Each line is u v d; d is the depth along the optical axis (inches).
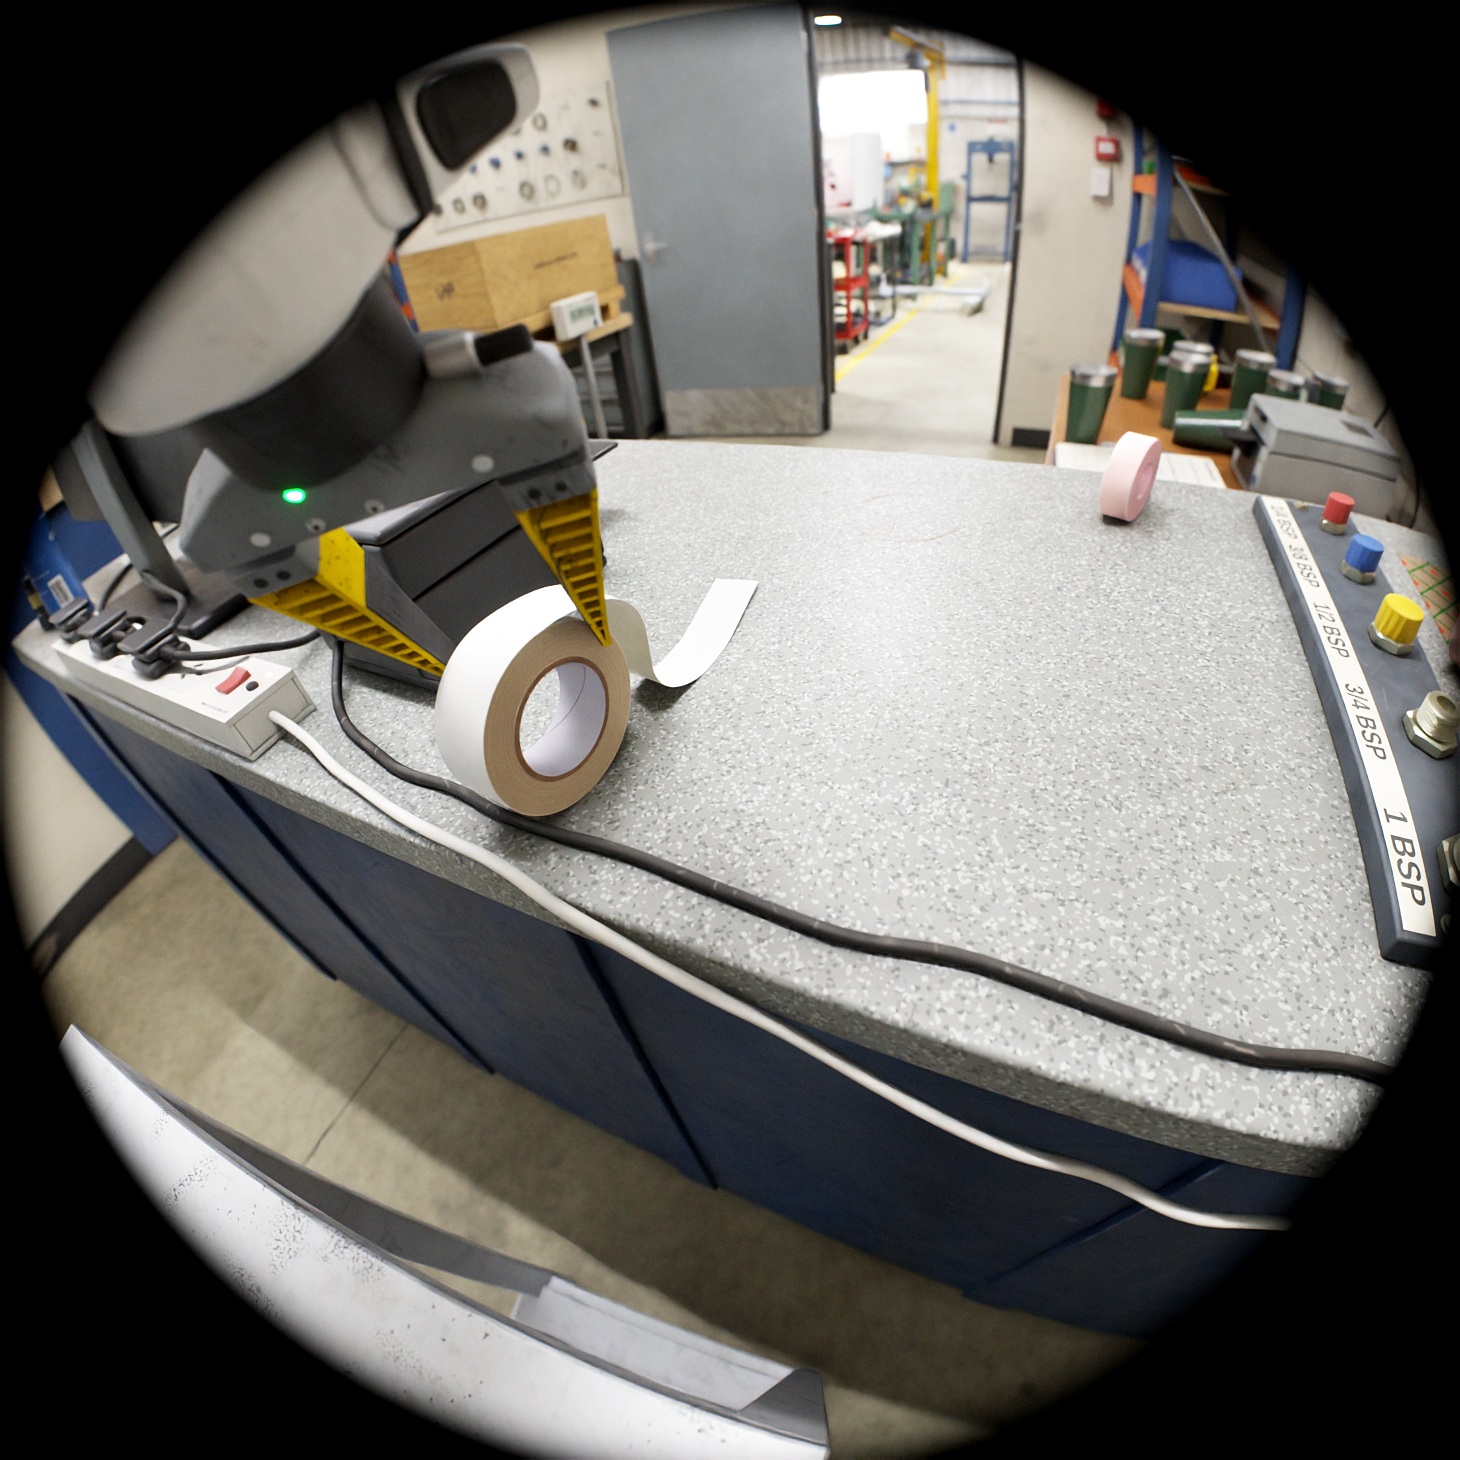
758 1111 20.59
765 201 110.17
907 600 18.16
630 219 124.42
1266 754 12.59
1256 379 47.19
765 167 106.13
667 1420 6.62
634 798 13.65
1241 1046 8.34
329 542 8.48
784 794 13.28
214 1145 9.54
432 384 6.34
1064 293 103.50
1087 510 21.30
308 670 19.02
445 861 13.37
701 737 14.84
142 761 29.34
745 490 25.19
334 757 15.76
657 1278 35.72
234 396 4.41
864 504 23.13
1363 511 35.55
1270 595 16.74
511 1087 45.23
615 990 18.11
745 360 131.78
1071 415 46.31
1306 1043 8.39
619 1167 40.71
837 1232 31.37
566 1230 38.06
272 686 16.05
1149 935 10.12
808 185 106.50
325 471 5.90
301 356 4.89
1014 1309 32.29
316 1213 9.05
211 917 58.98
